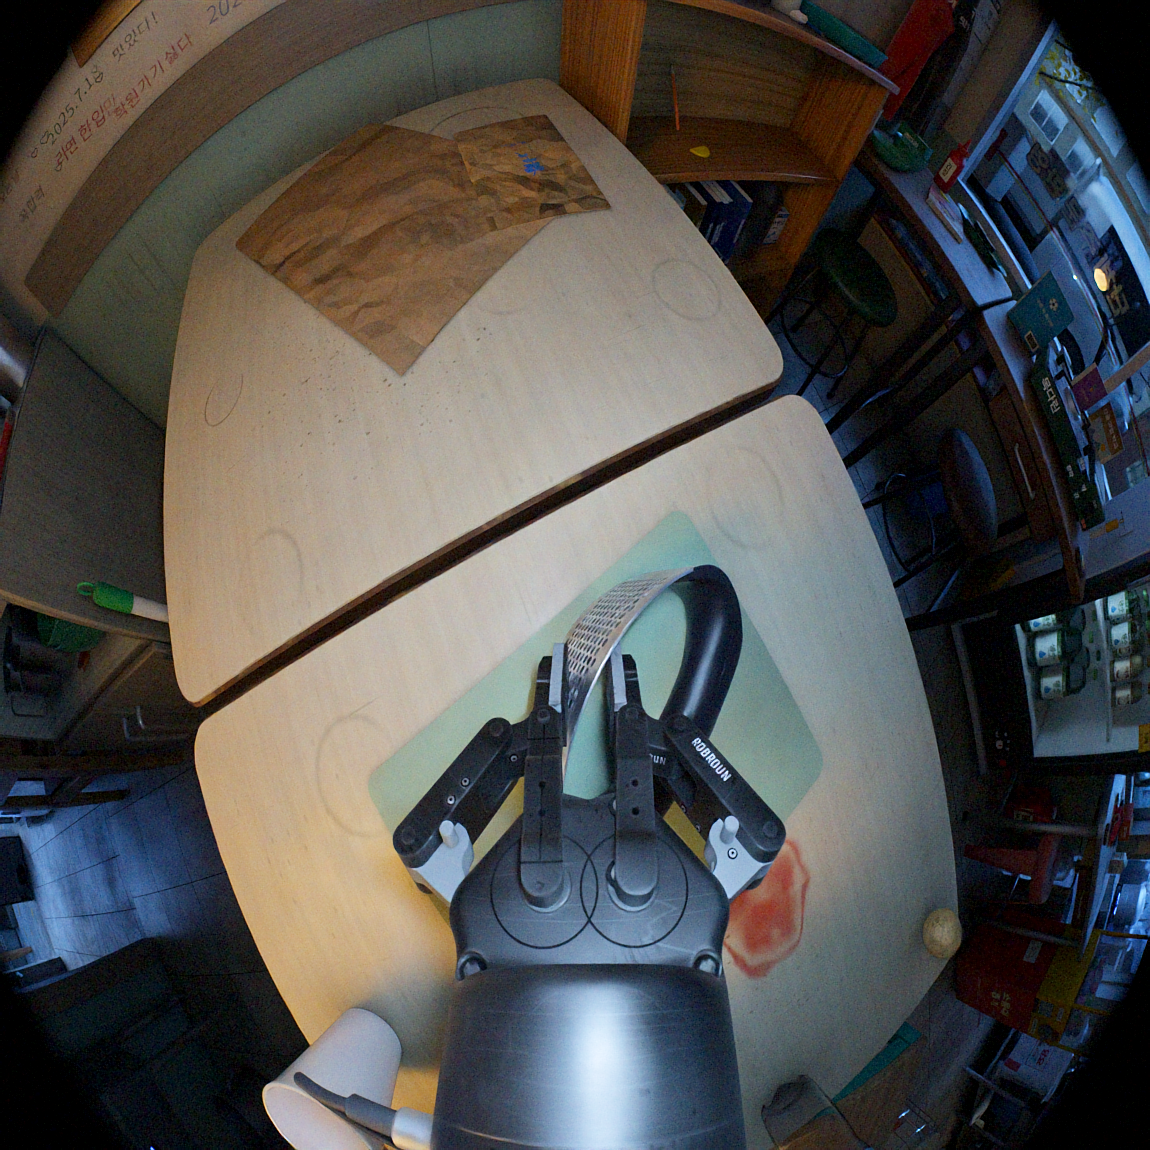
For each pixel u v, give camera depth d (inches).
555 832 4.03
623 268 12.27
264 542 9.51
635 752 5.12
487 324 11.37
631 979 2.22
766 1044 7.28
